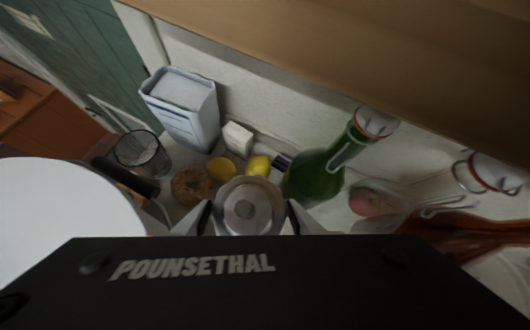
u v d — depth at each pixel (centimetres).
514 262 40.5
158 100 31.2
